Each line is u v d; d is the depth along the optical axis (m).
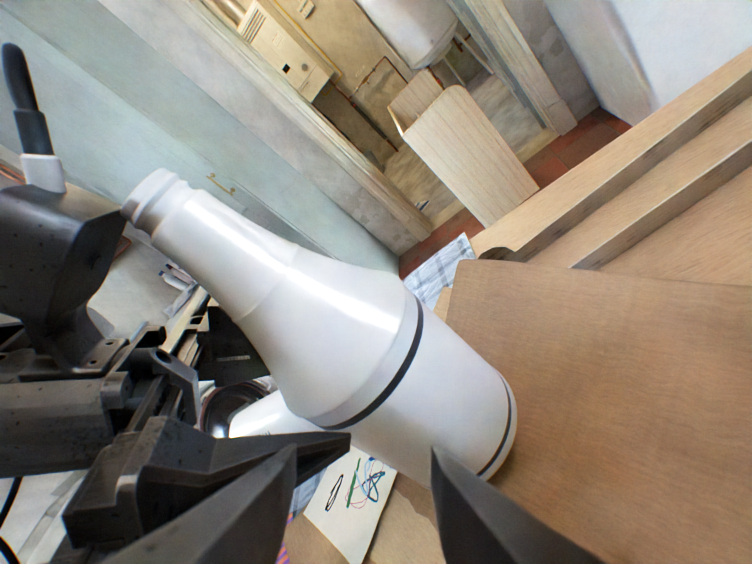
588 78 1.454
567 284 0.233
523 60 1.540
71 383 0.143
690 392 0.173
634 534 0.158
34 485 1.428
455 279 0.295
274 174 1.757
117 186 1.531
